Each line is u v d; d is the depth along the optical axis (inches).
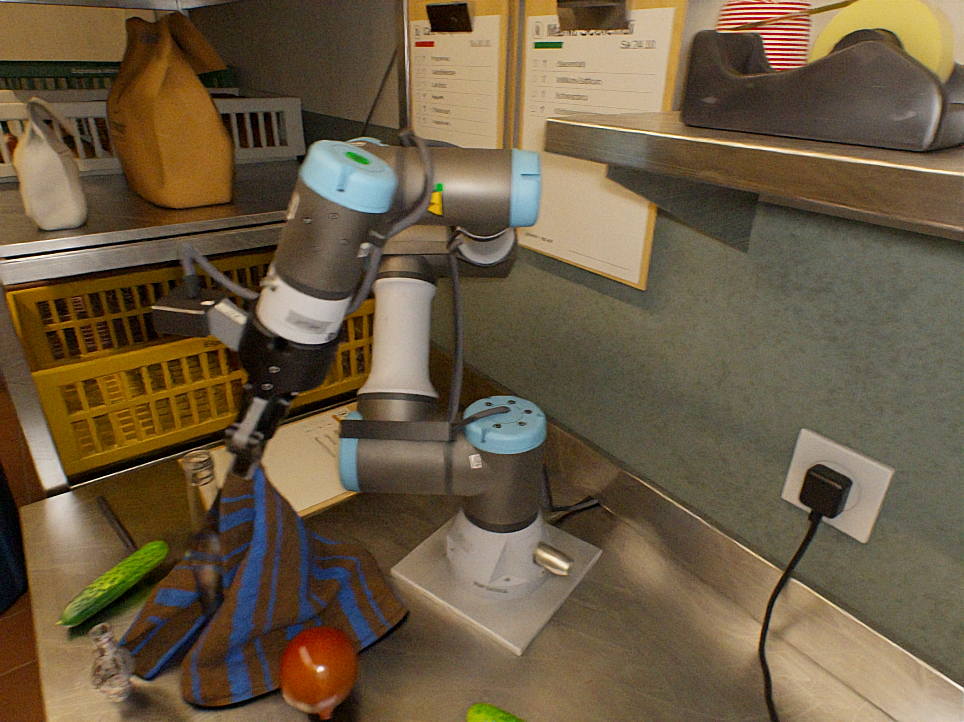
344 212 16.26
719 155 13.66
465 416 26.02
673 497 29.74
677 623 26.97
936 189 10.62
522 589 27.42
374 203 16.48
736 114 14.78
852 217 20.73
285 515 23.29
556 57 27.86
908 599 22.42
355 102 46.33
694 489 29.23
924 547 21.52
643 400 30.42
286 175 47.59
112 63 69.42
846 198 11.80
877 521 22.62
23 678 61.80
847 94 12.79
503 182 19.14
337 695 21.92
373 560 28.06
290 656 22.17
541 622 26.41
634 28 24.27
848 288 21.40
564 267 32.58
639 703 23.59
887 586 22.92
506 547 26.95
